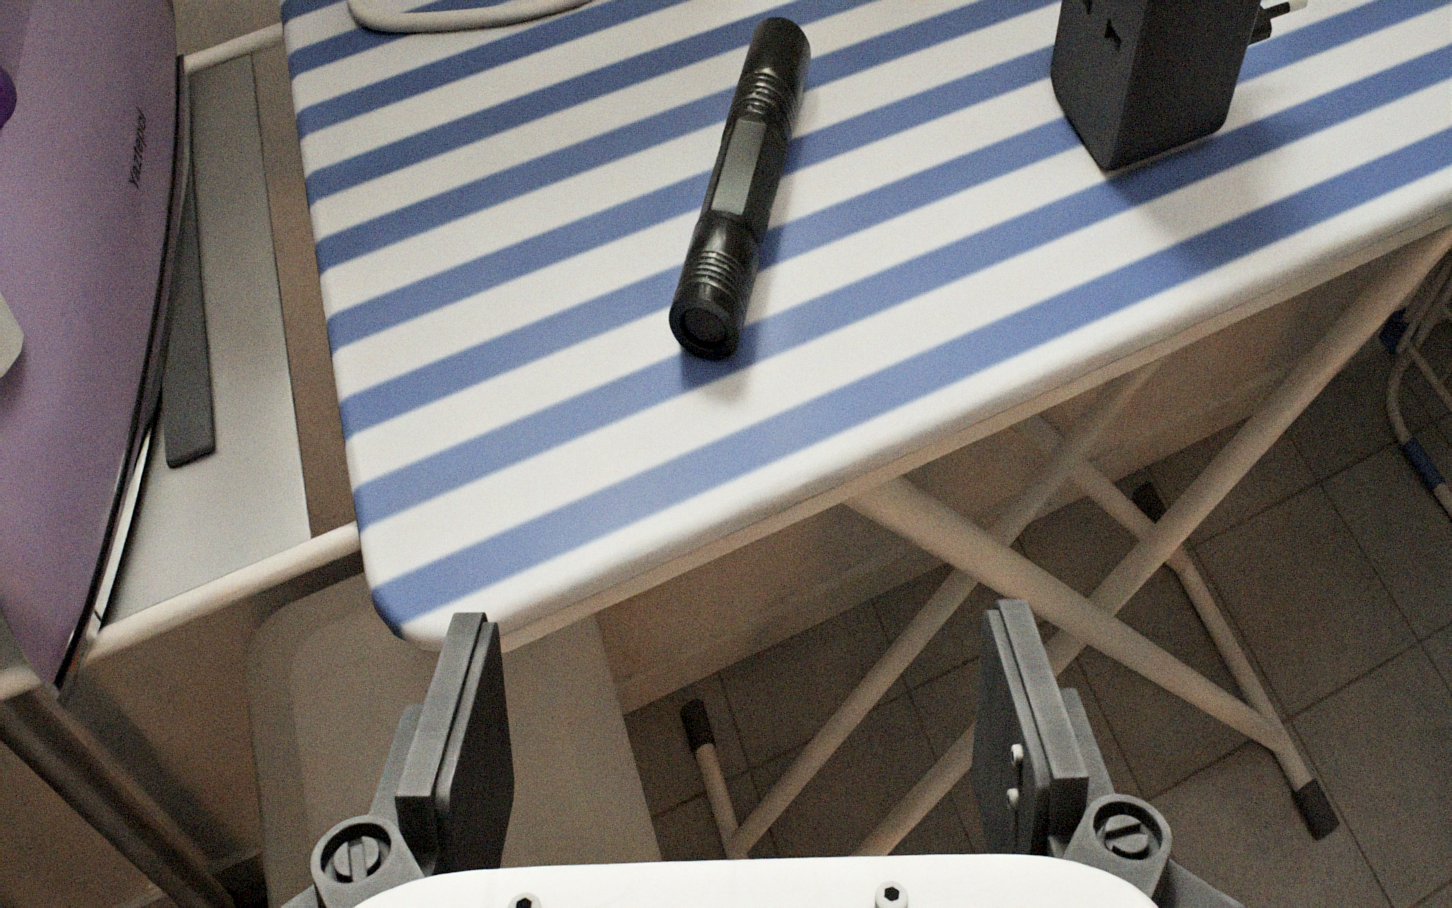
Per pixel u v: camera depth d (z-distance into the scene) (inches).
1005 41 18.27
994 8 18.69
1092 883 4.82
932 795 39.16
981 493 51.83
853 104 17.61
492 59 18.35
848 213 16.48
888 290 15.75
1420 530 54.05
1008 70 17.93
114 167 16.02
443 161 17.22
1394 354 54.57
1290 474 55.81
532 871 4.87
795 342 15.34
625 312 15.67
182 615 14.54
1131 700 50.26
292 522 15.28
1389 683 50.24
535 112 17.70
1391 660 50.81
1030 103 17.54
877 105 17.59
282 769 31.21
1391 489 55.23
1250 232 16.15
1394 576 52.88
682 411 14.83
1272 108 17.41
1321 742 49.01
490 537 13.97
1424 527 54.13
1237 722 41.66
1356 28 18.33
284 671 32.57
